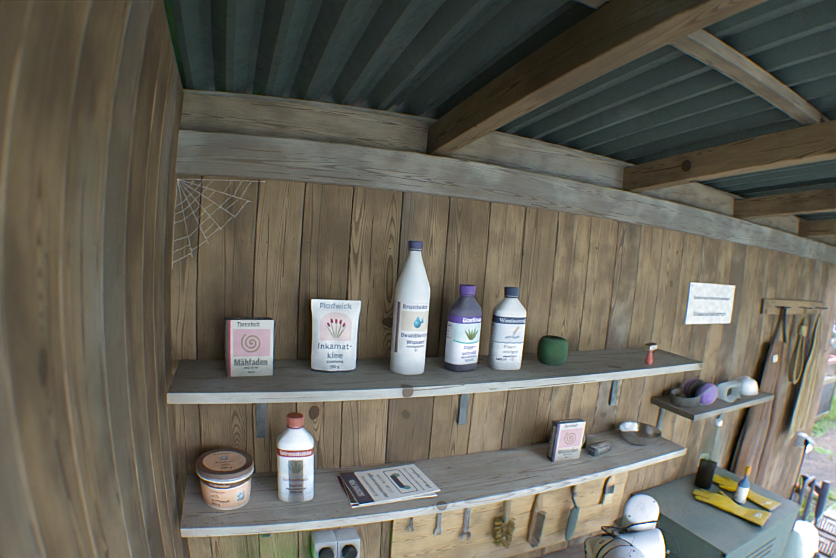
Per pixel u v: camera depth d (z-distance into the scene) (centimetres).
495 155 127.5
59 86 27.4
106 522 40.5
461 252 123.3
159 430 79.6
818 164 117.4
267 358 95.5
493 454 133.1
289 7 67.1
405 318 103.6
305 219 107.3
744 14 56.8
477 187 120.7
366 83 101.8
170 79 73.5
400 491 107.0
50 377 29.7
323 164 105.5
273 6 68.4
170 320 97.9
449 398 128.2
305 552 118.7
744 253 173.7
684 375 167.2
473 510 134.7
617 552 86.1
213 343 103.2
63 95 28.5
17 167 22.8
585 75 66.7
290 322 109.4
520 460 129.7
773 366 186.4
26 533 22.3
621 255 144.9
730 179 152.5
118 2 36.6
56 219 30.5
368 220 112.9
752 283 179.1
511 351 114.4
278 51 82.5
